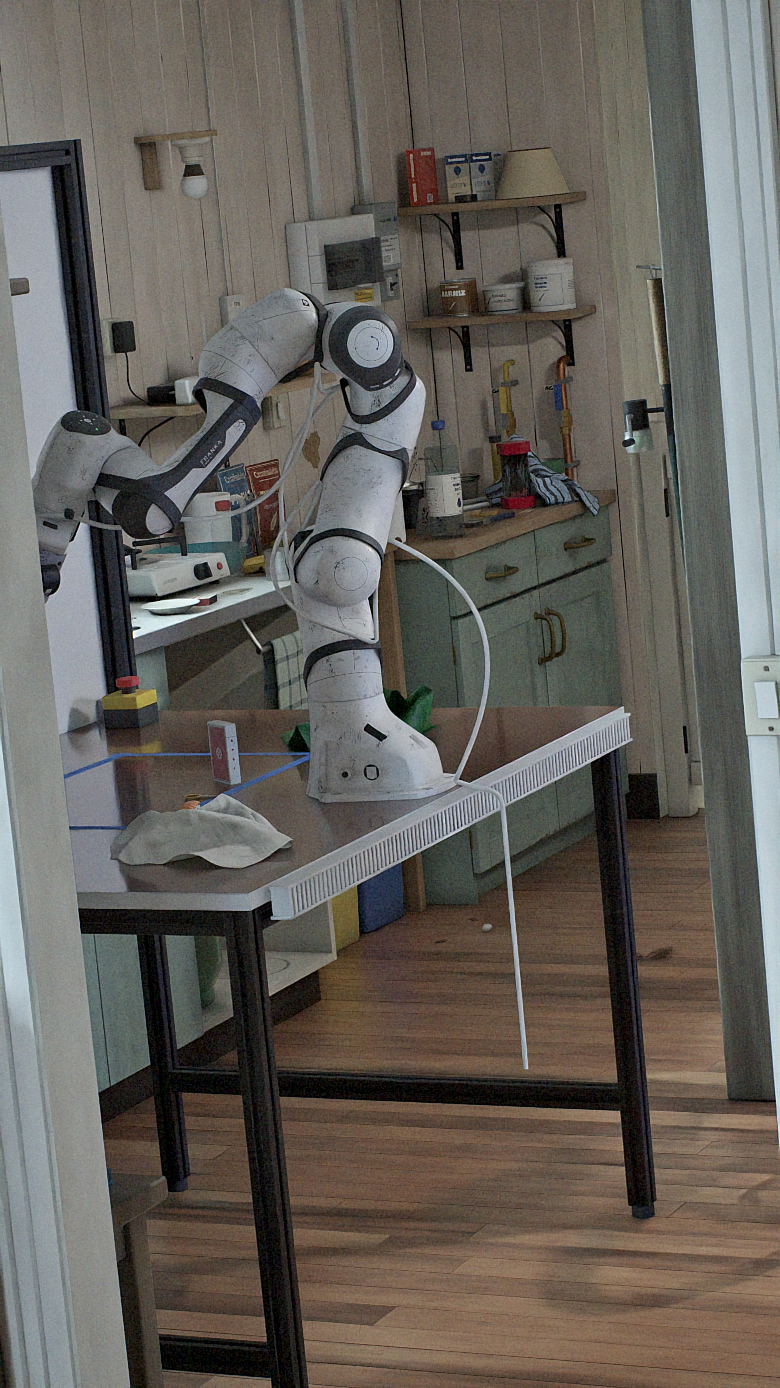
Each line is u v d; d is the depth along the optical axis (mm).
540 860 8670
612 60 8835
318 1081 6087
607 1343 5301
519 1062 6889
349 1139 6479
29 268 5922
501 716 5768
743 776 6368
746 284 3597
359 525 5125
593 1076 6742
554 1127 6433
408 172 8861
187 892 4661
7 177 5864
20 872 4127
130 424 7760
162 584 7140
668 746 9019
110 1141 6610
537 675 8545
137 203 7796
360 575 5090
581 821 8893
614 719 5661
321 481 5220
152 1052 6221
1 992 4157
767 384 3600
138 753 5740
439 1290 5608
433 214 8887
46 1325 4218
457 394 9088
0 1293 4258
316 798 5221
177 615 6920
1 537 4089
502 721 5721
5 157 5802
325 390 5162
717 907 6438
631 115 8938
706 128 3584
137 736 5903
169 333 7914
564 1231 5841
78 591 6051
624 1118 5848
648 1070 6748
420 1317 5490
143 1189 4637
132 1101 6826
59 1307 4207
